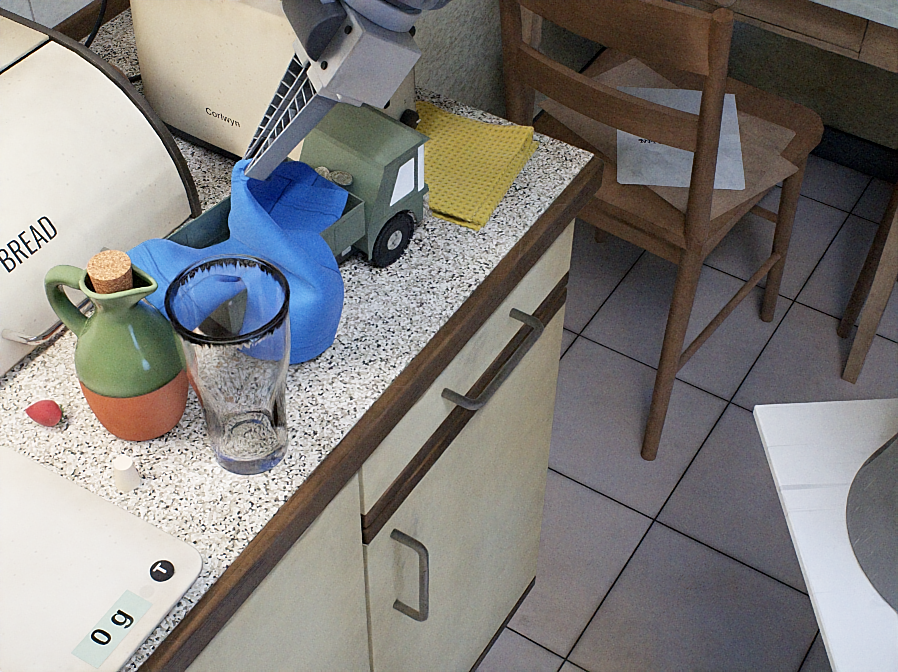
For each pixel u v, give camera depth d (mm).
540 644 1956
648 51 1659
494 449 1460
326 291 1048
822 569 1099
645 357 2363
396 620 1403
